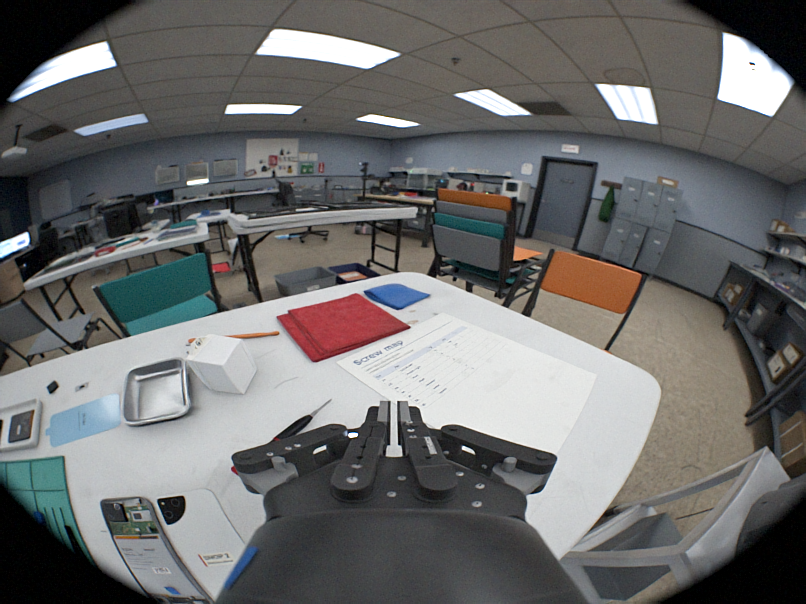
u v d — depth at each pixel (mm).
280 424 213
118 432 132
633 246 2869
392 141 6287
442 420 239
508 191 4199
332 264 2556
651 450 627
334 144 5418
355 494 53
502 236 926
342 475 61
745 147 780
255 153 4414
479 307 486
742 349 1242
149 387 211
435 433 114
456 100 2608
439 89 2224
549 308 1919
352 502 52
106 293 395
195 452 152
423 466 70
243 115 2804
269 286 1988
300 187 5181
